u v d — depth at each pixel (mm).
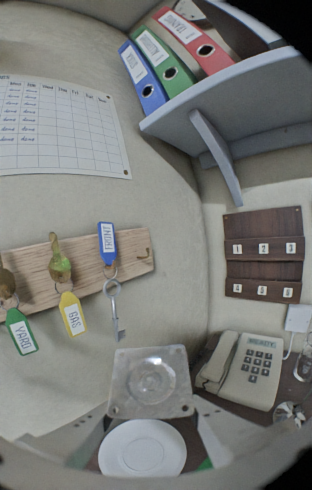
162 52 122
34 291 146
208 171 342
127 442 153
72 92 171
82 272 176
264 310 273
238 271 329
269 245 240
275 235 232
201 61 92
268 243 242
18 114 132
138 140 251
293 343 188
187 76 124
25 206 152
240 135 212
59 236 175
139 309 246
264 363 189
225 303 376
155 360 105
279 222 218
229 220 327
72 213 184
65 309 150
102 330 206
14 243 147
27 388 141
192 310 354
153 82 173
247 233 293
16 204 146
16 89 121
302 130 92
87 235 183
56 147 167
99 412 77
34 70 127
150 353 111
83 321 160
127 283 231
